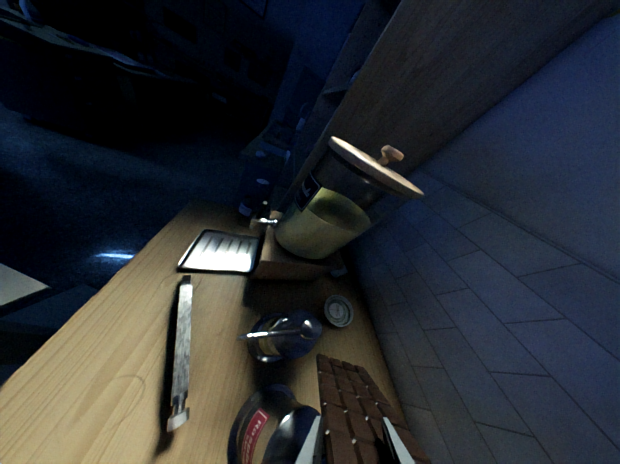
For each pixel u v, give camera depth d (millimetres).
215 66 3488
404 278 421
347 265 600
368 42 594
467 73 328
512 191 307
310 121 793
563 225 245
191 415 209
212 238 411
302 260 331
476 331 278
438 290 347
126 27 1795
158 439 187
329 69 3325
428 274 375
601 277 203
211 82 3374
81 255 853
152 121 2208
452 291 326
